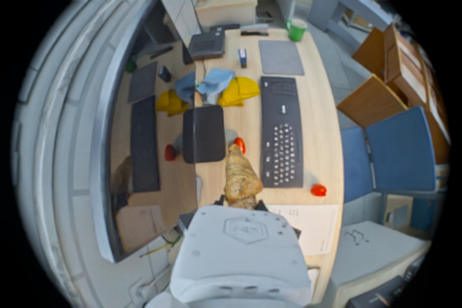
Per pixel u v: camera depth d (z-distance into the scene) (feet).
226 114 1.709
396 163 1.479
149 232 0.581
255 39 1.820
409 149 1.176
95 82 0.708
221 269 0.212
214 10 2.312
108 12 0.515
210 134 1.654
